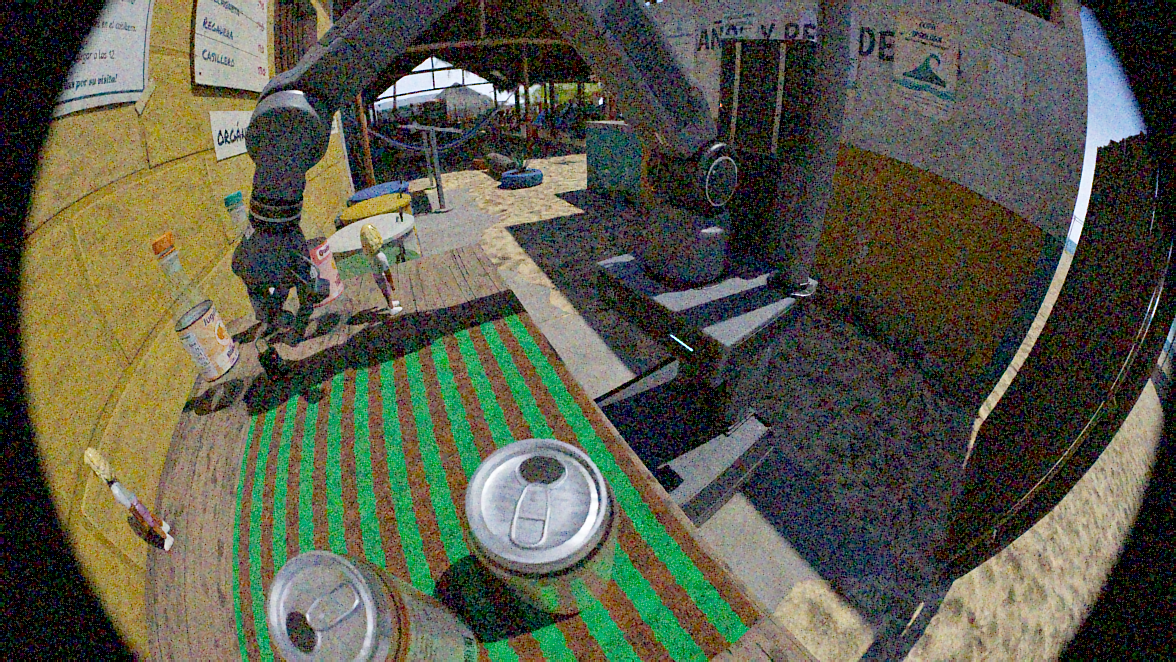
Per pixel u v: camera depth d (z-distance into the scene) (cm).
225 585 10.6
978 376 102.3
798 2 124.5
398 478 23.6
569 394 32.5
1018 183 65.2
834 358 150.3
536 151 750.5
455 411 30.3
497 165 490.8
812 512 87.1
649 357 155.0
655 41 33.0
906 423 110.1
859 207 149.3
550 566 9.9
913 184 117.2
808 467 101.6
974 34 52.8
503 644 14.1
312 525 18.3
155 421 17.5
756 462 86.7
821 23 31.1
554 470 13.1
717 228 51.4
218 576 10.8
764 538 82.8
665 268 55.2
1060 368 39.6
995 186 77.2
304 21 102.1
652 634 14.9
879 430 110.4
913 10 73.7
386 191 184.7
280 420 26.6
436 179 338.5
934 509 74.1
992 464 63.0
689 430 90.7
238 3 29.4
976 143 79.0
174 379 24.0
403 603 8.6
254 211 20.9
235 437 23.6
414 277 54.2
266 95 16.4
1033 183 57.5
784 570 72.9
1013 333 81.9
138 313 17.7
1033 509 28.2
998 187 75.9
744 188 62.3
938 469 87.0
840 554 72.6
